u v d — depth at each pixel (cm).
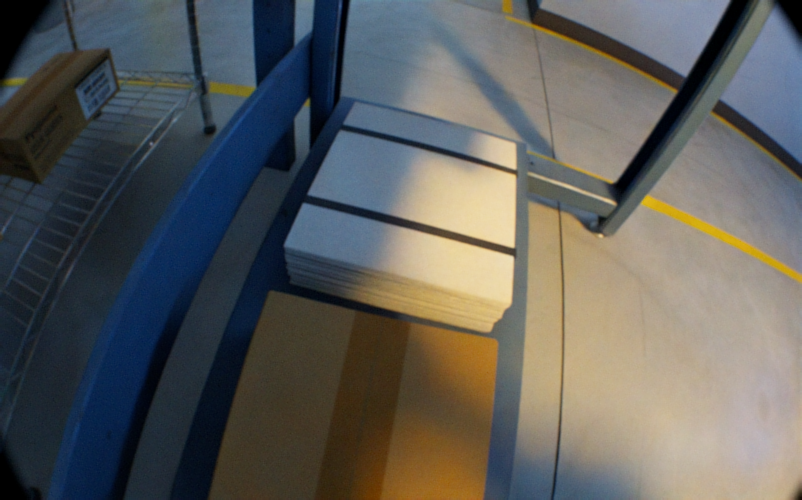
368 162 53.3
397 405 32.9
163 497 43.8
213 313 61.7
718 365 74.0
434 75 111.7
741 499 55.4
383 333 36.3
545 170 76.6
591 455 59.4
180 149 79.8
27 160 44.1
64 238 61.8
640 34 144.6
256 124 50.1
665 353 73.3
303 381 32.5
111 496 27.3
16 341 47.8
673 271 86.9
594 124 115.5
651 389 68.1
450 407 33.6
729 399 69.4
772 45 114.4
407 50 118.3
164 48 104.0
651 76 160.6
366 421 31.7
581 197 76.9
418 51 119.1
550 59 137.3
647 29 141.0
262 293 50.0
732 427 65.4
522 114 108.6
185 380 54.7
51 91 47.0
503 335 53.0
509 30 146.3
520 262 60.2
